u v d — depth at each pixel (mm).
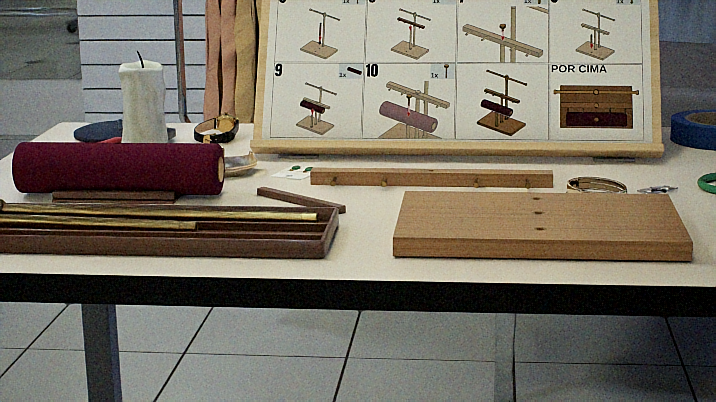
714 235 1097
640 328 3259
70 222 1108
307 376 2987
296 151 1392
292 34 1429
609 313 982
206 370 3029
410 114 1392
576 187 1247
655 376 2958
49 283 1021
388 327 3292
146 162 1217
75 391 2915
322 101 1405
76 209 1140
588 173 1315
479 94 1391
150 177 1217
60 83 5585
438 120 1388
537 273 1004
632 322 3302
